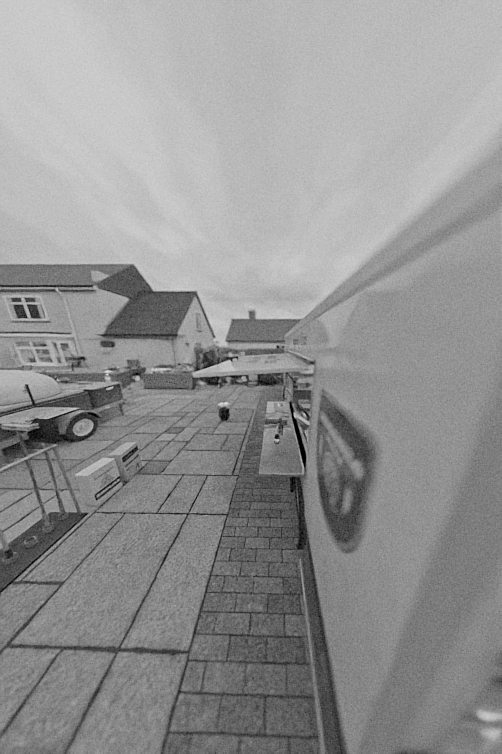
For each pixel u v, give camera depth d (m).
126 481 2.396
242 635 1.142
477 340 0.213
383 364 0.396
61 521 1.845
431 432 0.274
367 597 0.449
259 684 0.976
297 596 1.317
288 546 1.644
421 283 0.296
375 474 0.420
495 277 0.197
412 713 0.310
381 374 0.403
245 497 2.169
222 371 1.109
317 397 0.994
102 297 9.108
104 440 3.441
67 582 1.390
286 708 0.912
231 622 1.193
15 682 0.978
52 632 1.149
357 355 0.521
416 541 0.299
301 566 1.445
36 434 1.652
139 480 2.432
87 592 1.334
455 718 0.321
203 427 3.999
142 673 1.007
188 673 1.007
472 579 0.211
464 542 0.219
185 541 1.682
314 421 1.059
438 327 0.264
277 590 1.349
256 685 0.973
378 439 0.411
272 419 2.157
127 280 10.519
